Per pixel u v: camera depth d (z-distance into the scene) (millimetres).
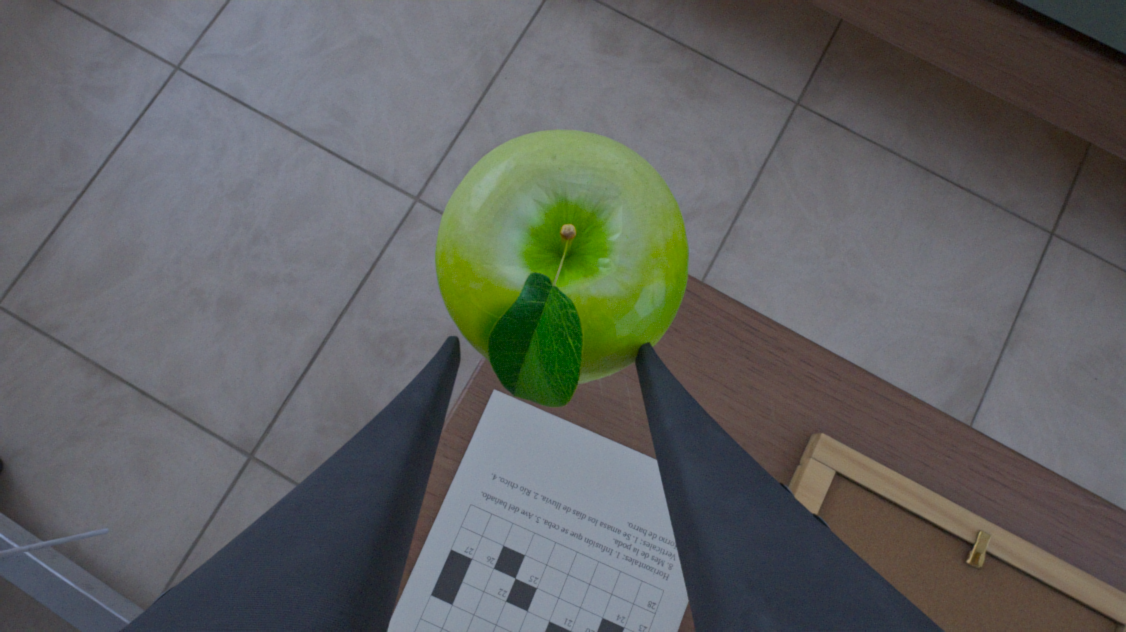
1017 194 956
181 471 849
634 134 958
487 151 947
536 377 166
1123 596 419
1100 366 909
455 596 423
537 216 170
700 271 920
